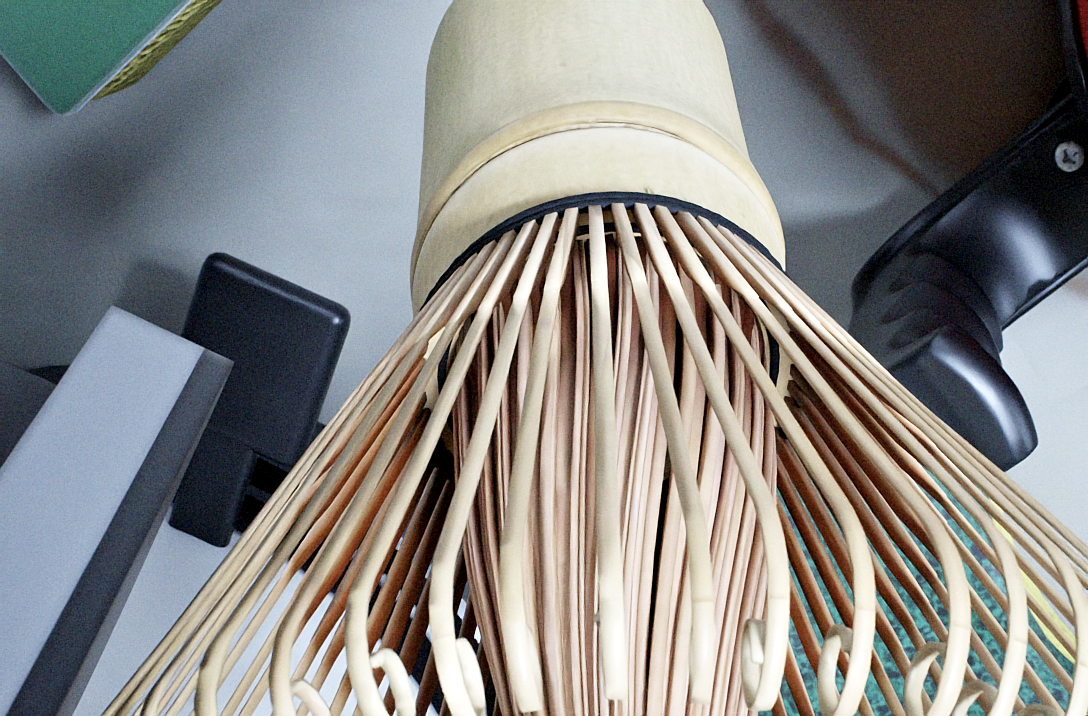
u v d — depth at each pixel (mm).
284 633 80
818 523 142
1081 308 337
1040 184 311
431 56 169
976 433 246
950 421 246
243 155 349
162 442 90
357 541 133
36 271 364
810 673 341
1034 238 314
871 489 137
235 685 309
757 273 122
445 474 144
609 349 101
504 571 78
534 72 149
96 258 361
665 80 150
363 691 76
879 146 331
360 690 76
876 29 325
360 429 103
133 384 93
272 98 345
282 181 350
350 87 342
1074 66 286
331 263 354
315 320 315
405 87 341
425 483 142
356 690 76
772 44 328
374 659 78
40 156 355
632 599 114
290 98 344
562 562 117
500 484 123
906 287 284
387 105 342
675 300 110
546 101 144
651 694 110
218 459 327
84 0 314
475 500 127
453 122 152
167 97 348
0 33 318
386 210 349
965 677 129
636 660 112
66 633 76
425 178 153
